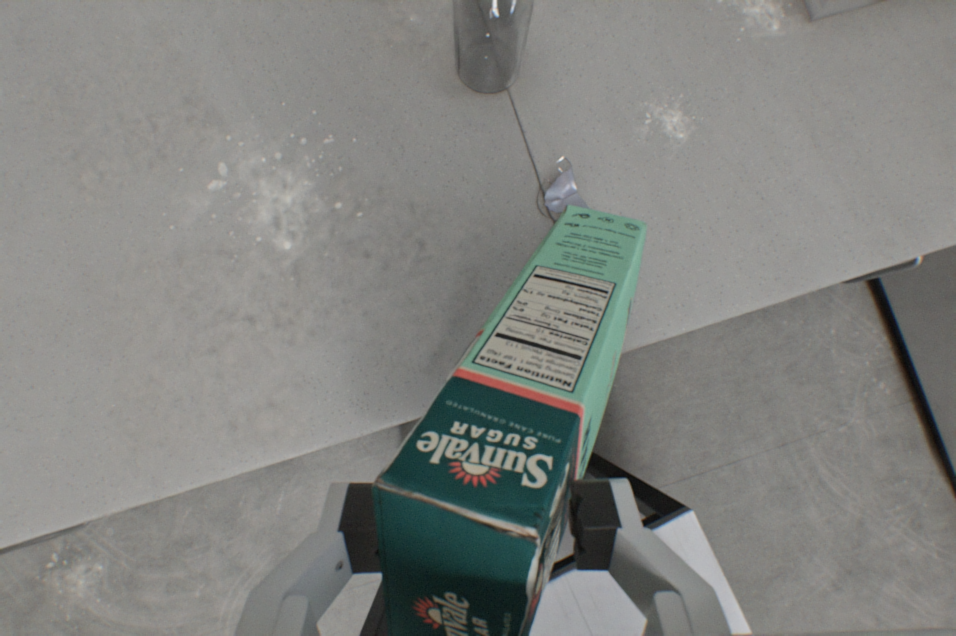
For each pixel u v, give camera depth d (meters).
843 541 1.317
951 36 0.504
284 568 0.123
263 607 0.114
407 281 0.475
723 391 1.358
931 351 1.194
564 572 0.519
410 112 0.493
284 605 0.115
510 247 0.479
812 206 0.484
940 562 1.311
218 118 0.492
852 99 0.496
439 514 0.116
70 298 0.473
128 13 0.504
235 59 0.499
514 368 0.154
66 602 1.295
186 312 0.472
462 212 0.483
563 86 0.496
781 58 0.501
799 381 1.361
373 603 0.682
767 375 1.363
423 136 0.490
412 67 0.498
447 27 0.503
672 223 0.482
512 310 0.179
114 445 0.458
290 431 0.460
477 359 0.157
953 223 0.483
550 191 0.479
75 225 0.480
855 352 1.370
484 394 0.145
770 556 1.313
